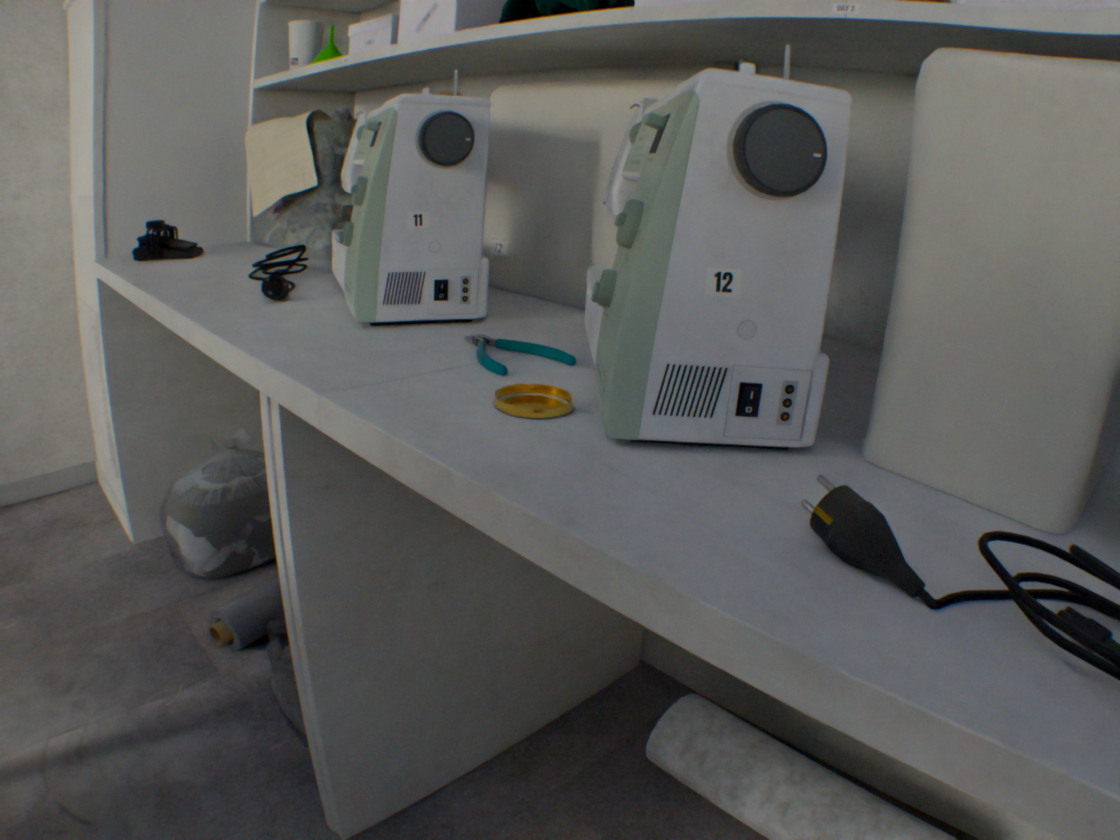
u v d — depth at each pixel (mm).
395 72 1348
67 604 1368
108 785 943
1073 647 303
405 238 835
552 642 1179
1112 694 282
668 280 505
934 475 515
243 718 1162
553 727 1245
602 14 810
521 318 966
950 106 444
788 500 484
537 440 556
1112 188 371
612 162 960
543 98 1030
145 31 1306
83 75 1364
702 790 1055
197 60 1425
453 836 988
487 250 1171
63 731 1025
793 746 1215
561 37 915
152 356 1564
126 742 1041
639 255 498
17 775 917
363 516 823
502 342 798
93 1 1198
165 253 1374
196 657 1296
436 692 1004
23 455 1740
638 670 1416
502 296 1108
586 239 1023
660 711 1302
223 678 1253
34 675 1136
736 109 464
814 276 508
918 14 557
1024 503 462
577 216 1025
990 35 538
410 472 534
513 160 1087
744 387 531
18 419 1705
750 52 885
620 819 1048
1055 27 474
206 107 1488
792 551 417
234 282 1132
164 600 1455
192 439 1705
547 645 1171
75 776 942
